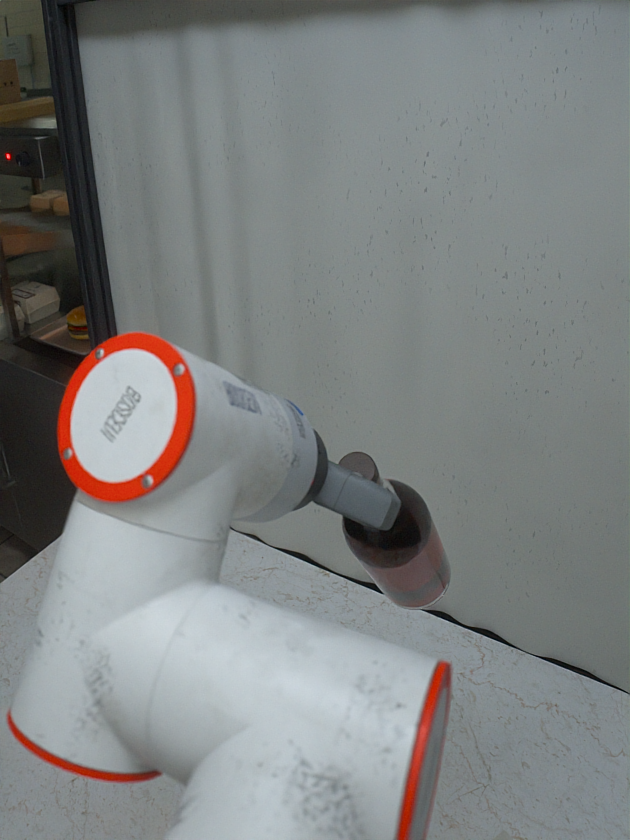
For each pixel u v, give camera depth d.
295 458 0.348
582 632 0.807
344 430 0.972
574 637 0.815
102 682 0.245
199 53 0.963
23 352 1.760
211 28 0.945
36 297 1.954
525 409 0.789
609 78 0.647
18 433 1.827
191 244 1.077
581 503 0.770
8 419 1.842
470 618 0.910
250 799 0.192
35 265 2.476
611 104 0.652
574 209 0.696
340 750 0.200
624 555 0.747
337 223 0.895
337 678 0.220
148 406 0.288
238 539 1.152
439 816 0.669
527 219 0.737
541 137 0.705
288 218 0.949
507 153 0.732
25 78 4.650
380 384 0.920
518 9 0.687
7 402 1.818
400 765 0.192
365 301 0.899
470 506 0.867
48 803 0.721
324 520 1.043
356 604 0.982
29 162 1.491
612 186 0.670
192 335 1.125
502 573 0.865
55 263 2.479
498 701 0.794
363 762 0.196
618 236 0.678
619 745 0.714
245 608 0.257
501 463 0.829
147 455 0.276
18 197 5.058
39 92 2.498
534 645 0.848
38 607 1.028
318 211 0.910
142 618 0.256
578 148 0.679
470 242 0.789
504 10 0.695
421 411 0.876
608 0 0.629
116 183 1.142
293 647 0.234
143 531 0.272
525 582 0.837
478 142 0.752
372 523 0.389
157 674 0.237
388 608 0.966
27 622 0.998
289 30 0.870
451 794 0.690
